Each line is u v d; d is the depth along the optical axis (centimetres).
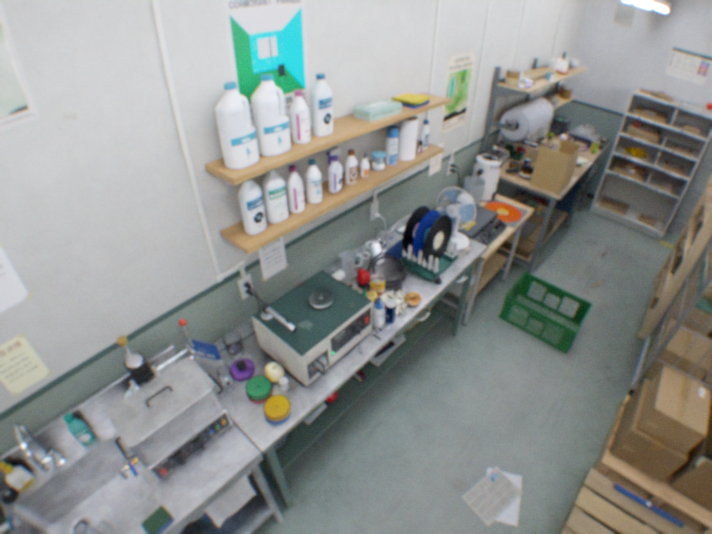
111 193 117.1
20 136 89.3
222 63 126.6
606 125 430.4
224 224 158.7
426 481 212.7
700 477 174.6
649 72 370.9
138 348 150.1
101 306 130.2
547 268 367.5
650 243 407.6
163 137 122.8
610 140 435.4
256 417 152.2
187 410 124.5
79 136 102.0
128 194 121.8
